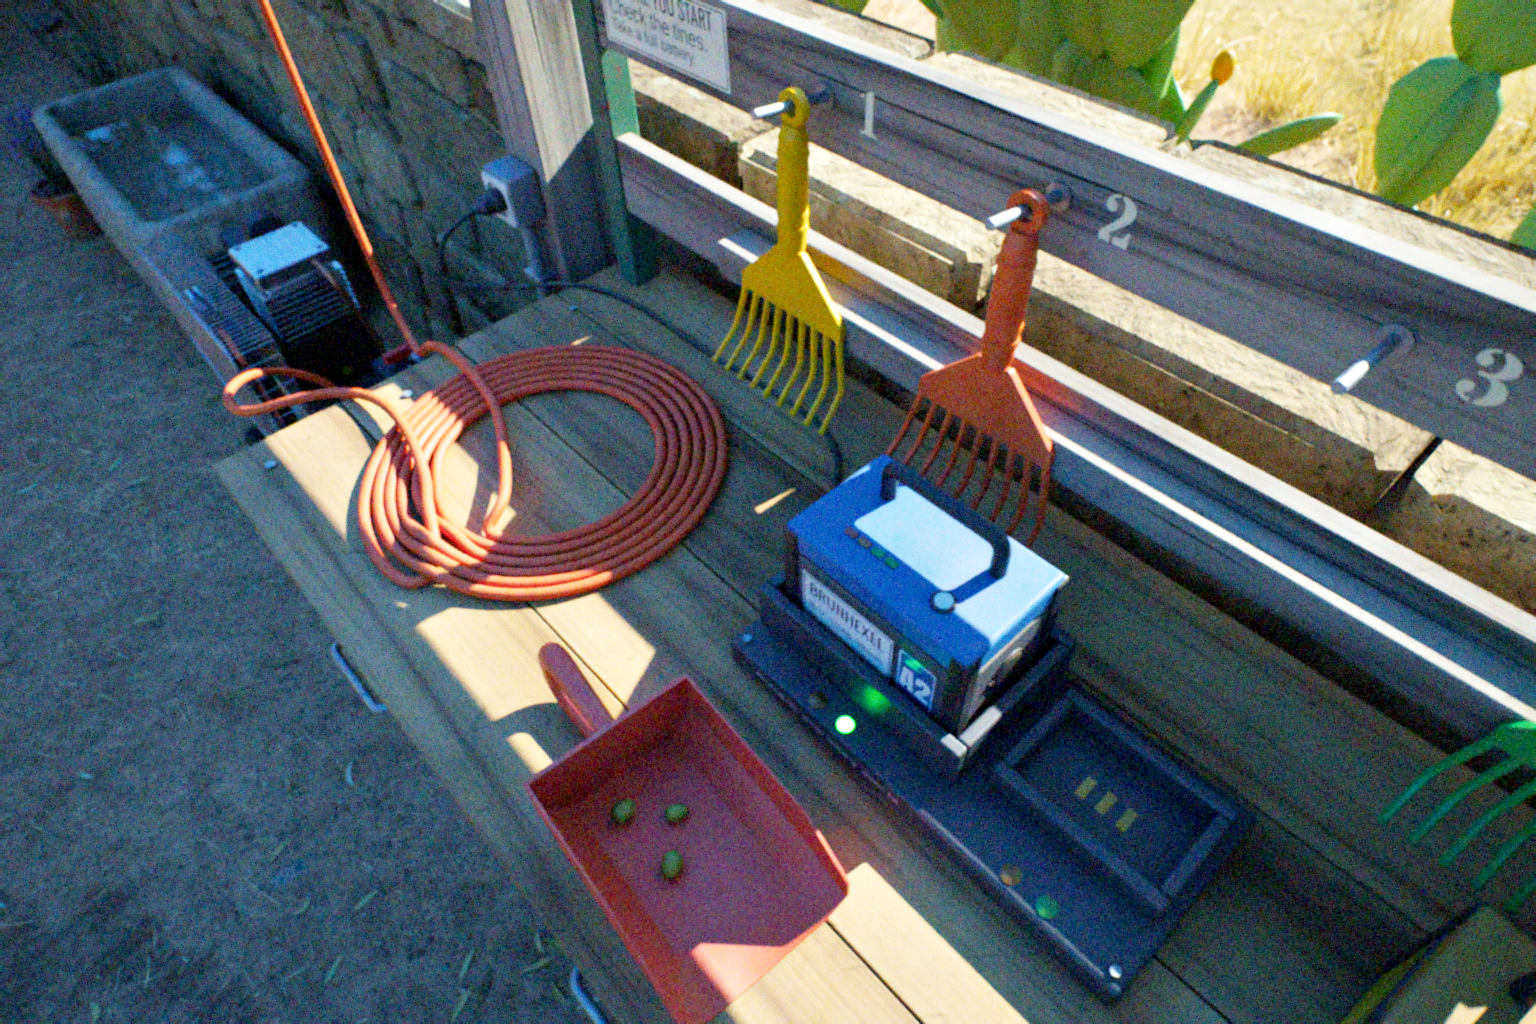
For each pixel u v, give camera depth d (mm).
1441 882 693
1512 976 527
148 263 1695
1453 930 561
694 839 733
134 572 2079
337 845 1637
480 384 1084
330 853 1626
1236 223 591
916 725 711
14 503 2238
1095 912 659
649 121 1196
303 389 1712
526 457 1036
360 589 919
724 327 1181
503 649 864
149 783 1733
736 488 991
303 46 2082
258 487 1020
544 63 1130
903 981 662
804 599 785
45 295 2834
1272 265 588
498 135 1618
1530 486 701
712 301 1219
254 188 2284
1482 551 684
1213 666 824
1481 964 531
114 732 1808
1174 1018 640
